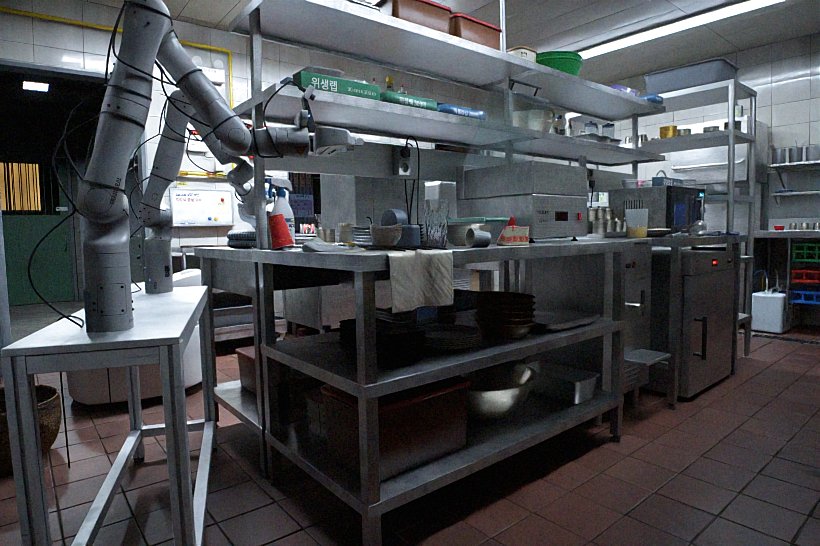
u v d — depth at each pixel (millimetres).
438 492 1716
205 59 3973
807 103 4285
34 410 957
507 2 3661
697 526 1464
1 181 7929
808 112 4285
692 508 1563
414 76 5330
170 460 1023
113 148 1044
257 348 1790
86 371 2477
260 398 1800
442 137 2461
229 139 1136
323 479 1448
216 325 3700
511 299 1713
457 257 1390
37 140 6648
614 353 2060
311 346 1698
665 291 2559
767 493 1627
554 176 1970
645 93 5423
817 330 4140
